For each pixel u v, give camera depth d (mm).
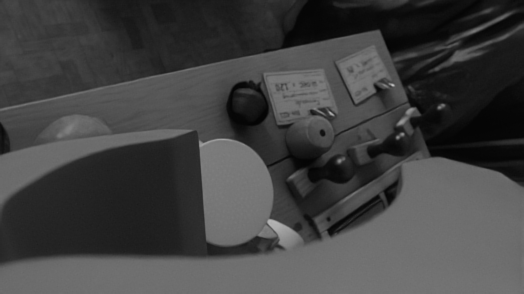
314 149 380
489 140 1387
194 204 110
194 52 1238
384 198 475
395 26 702
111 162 70
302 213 404
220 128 370
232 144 265
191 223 107
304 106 439
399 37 711
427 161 77
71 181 60
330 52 491
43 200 53
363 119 499
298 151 394
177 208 93
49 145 71
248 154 271
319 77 465
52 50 986
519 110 954
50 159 60
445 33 679
